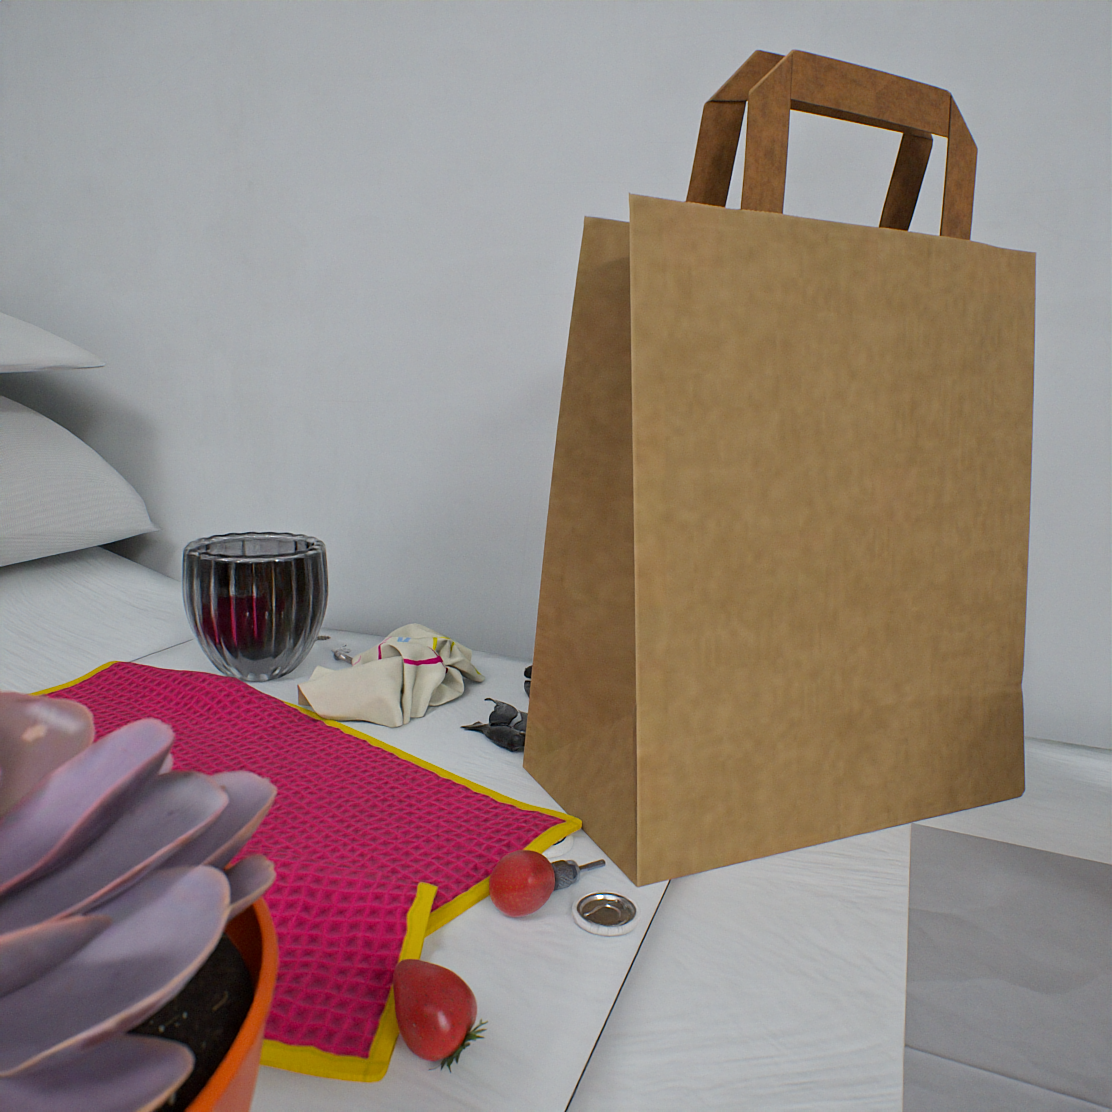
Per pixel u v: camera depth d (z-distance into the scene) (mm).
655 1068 255
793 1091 249
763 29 518
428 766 435
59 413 758
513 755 457
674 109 543
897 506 384
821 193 522
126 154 689
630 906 325
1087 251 482
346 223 633
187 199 676
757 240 344
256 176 652
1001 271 404
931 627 400
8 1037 130
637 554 332
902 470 383
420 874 342
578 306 367
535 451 613
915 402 382
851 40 504
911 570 391
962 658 410
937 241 380
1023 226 490
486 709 518
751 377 348
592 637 401
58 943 118
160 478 732
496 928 315
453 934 311
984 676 418
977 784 419
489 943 307
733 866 361
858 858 371
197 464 717
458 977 257
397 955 287
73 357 633
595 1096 244
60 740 169
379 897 305
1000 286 404
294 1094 242
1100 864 374
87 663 559
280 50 628
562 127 568
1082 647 515
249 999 157
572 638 407
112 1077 129
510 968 295
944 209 381
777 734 366
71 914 141
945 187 380
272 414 683
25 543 618
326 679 488
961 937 320
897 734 396
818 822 379
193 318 693
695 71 535
